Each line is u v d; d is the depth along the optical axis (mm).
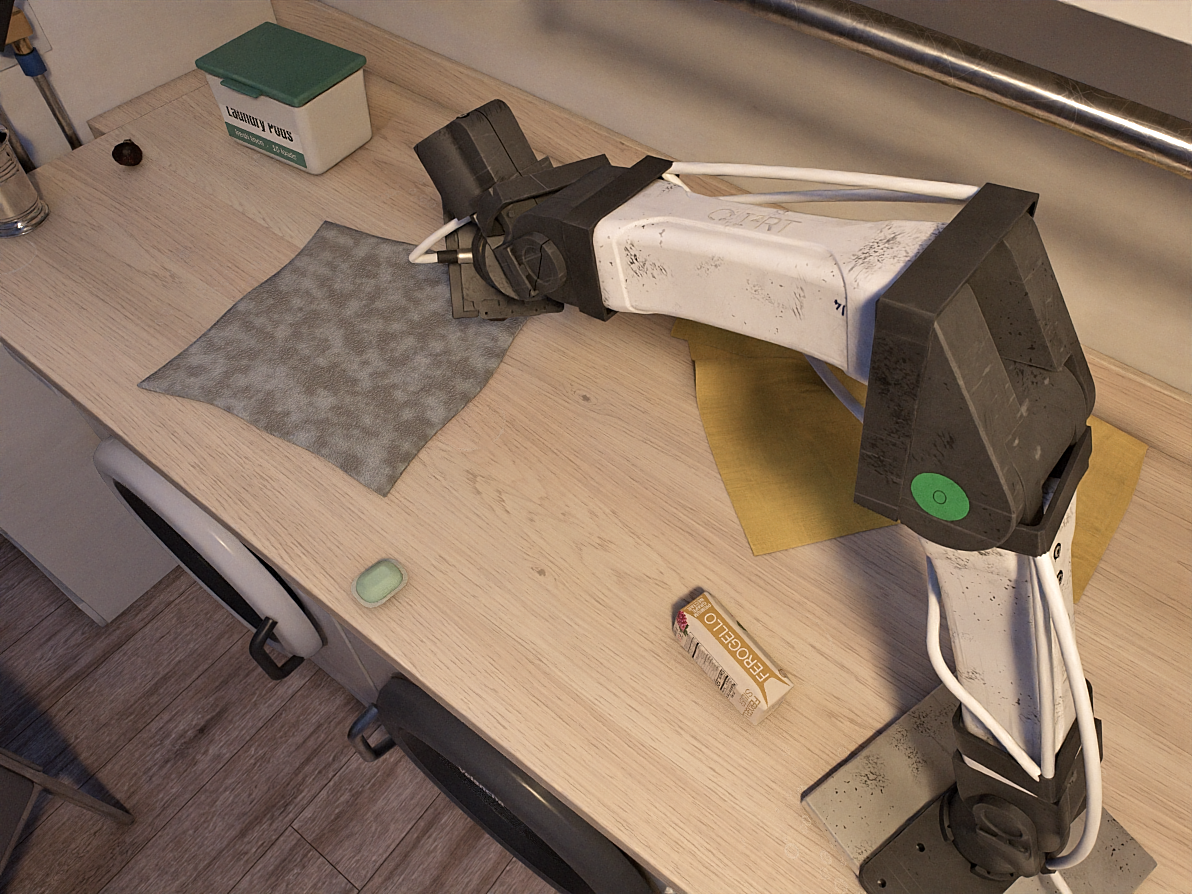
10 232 929
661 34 866
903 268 316
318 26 1185
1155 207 683
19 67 985
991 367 306
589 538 723
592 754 609
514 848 1143
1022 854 465
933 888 542
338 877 1351
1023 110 431
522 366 844
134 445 762
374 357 837
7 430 1217
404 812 1419
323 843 1382
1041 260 330
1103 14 374
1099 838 574
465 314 634
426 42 1095
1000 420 309
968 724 457
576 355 856
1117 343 784
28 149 1042
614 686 642
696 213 395
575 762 605
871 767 599
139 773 1435
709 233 380
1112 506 766
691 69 873
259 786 1433
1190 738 635
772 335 380
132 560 1572
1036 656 389
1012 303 331
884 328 302
